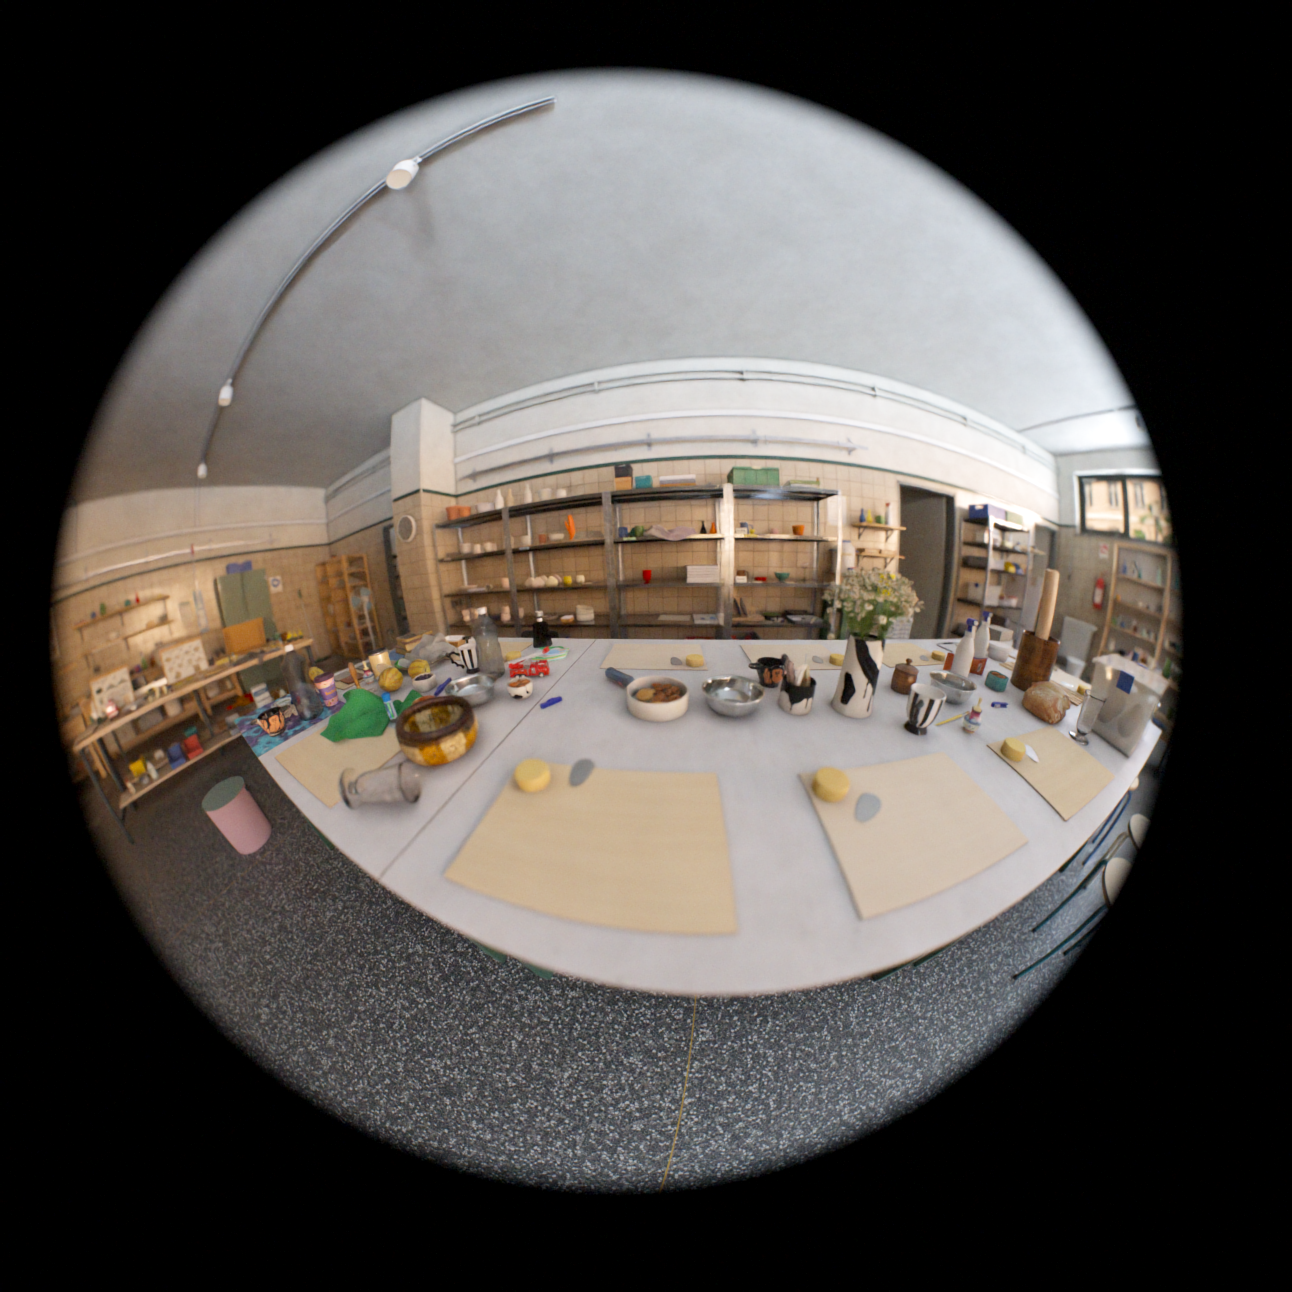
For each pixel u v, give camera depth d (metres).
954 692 0.482
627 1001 0.418
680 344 1.830
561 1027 0.330
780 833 0.330
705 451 2.299
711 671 0.945
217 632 1.786
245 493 1.951
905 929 0.125
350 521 3.457
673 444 2.341
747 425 2.134
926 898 0.144
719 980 0.154
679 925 0.225
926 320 0.631
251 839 0.520
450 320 1.213
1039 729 0.241
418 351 1.430
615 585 2.384
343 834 0.295
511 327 1.469
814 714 0.620
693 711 0.708
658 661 1.061
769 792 0.415
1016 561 1.518
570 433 2.495
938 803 0.263
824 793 0.362
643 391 2.231
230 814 0.460
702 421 2.216
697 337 1.710
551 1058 0.229
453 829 0.363
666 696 0.771
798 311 1.150
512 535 2.932
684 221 0.582
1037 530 1.412
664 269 0.988
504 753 0.570
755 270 0.871
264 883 0.404
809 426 1.986
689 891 0.268
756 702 0.633
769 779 0.445
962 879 0.130
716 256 0.821
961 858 0.157
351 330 0.884
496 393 2.426
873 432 1.809
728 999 0.382
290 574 3.026
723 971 0.163
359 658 3.676
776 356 1.795
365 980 0.295
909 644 0.978
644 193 0.409
